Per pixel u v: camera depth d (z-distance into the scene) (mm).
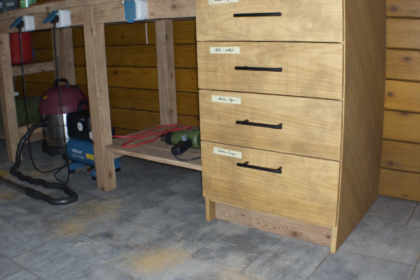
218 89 1551
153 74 2515
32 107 3015
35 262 1437
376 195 1836
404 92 1717
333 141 1338
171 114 2406
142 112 2635
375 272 1296
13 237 1620
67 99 2518
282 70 1388
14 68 2740
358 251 1437
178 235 1630
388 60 1728
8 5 2303
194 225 1710
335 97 1302
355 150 1468
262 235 1603
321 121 1347
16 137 2592
